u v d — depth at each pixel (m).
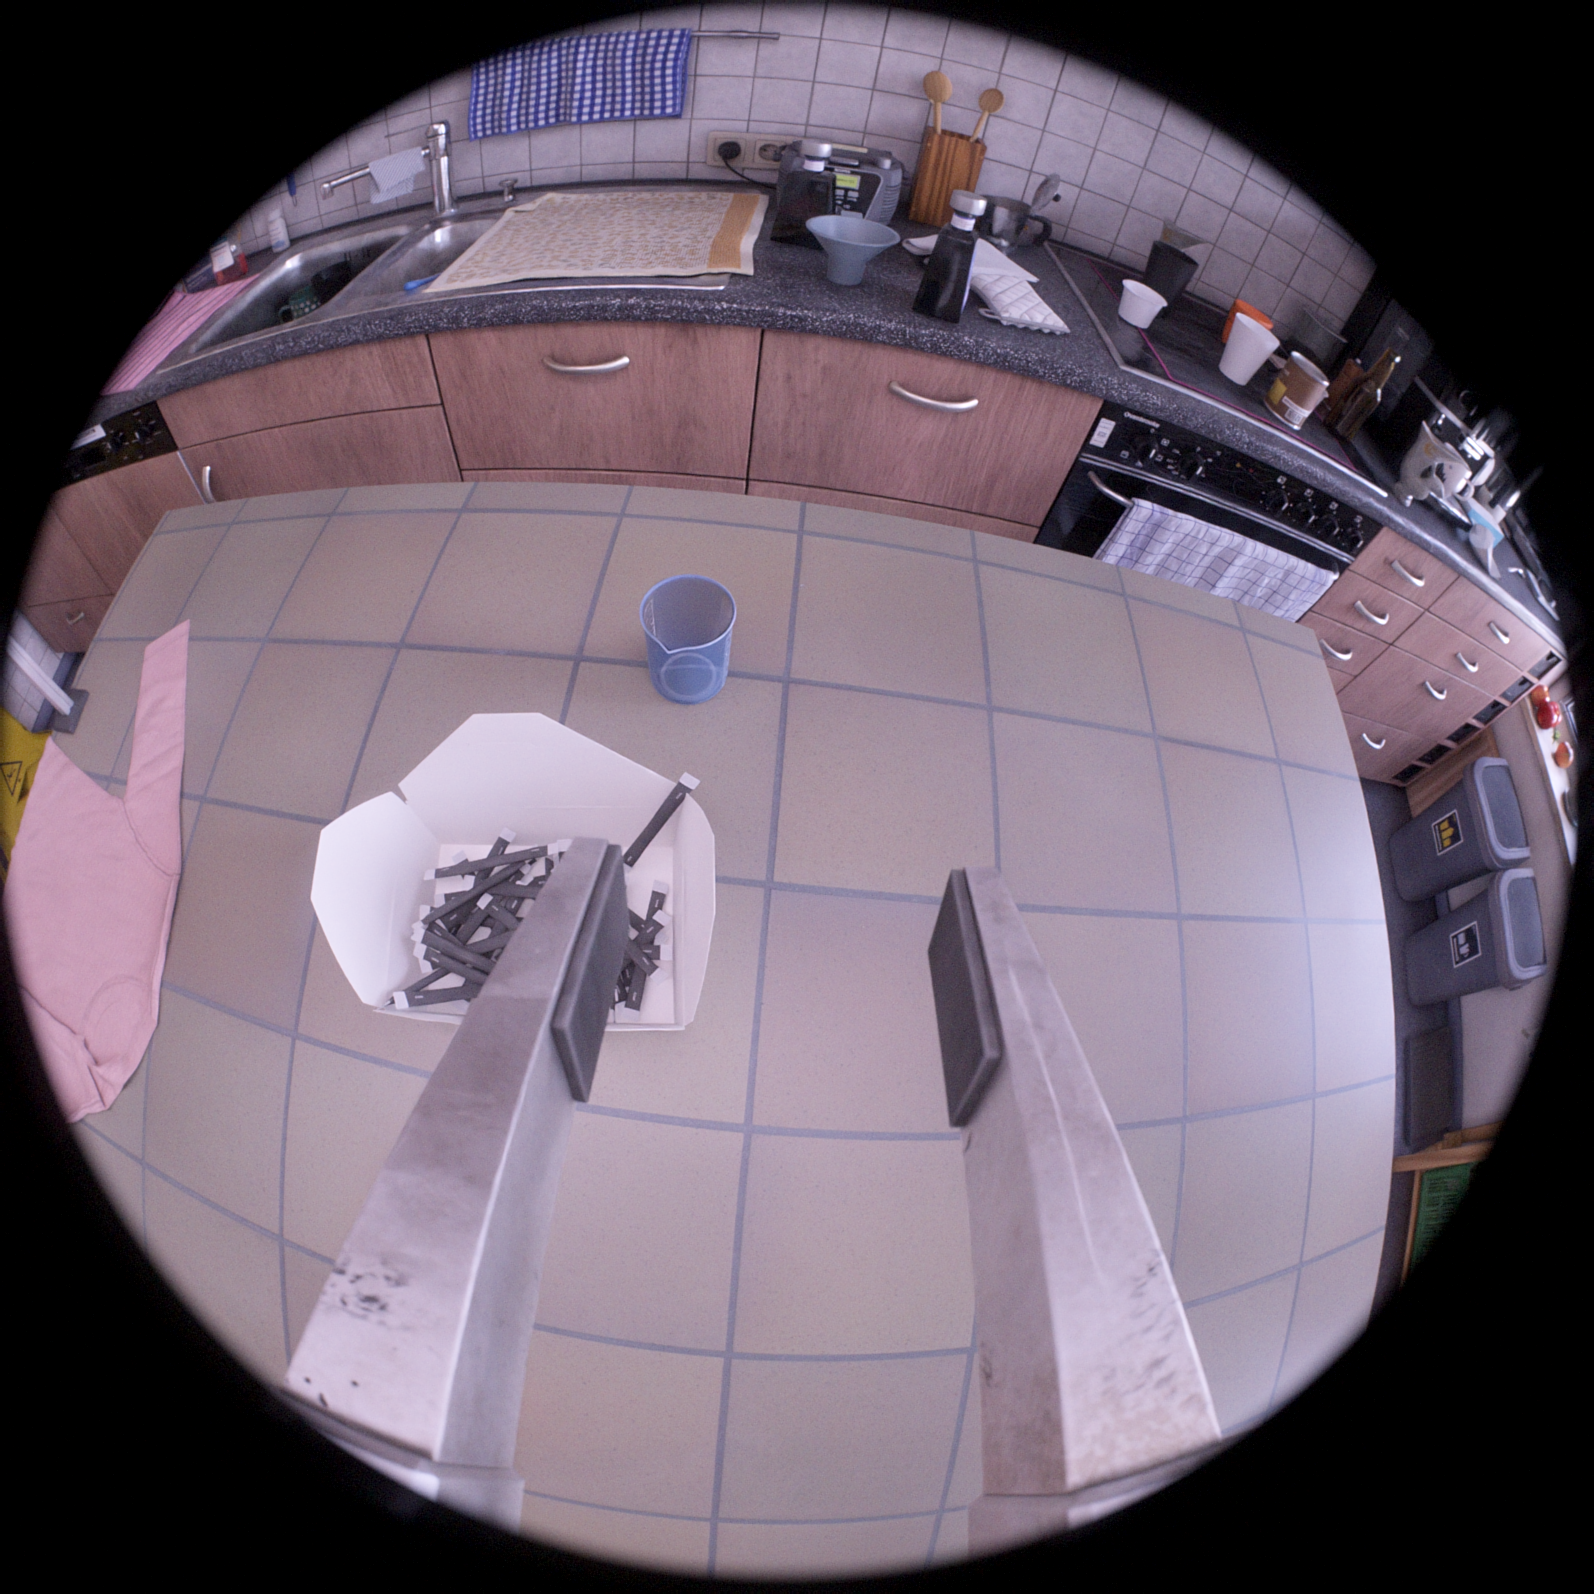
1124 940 0.577
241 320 0.764
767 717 0.630
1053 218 0.921
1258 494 0.843
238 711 0.575
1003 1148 0.068
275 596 0.637
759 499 0.744
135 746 0.539
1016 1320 0.052
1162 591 0.766
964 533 0.757
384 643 0.623
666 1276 0.431
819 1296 0.434
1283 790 0.668
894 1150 0.489
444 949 0.466
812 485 0.977
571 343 0.749
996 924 0.090
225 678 0.588
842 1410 0.389
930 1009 0.538
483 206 0.851
